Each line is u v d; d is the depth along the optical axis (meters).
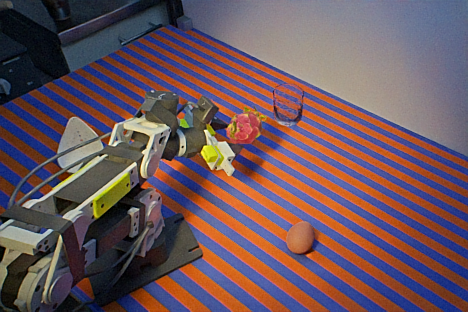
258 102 1.376
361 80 1.313
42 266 0.662
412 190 1.148
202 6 1.564
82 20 1.523
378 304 0.934
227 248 1.013
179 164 1.187
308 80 1.446
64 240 0.660
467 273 0.992
